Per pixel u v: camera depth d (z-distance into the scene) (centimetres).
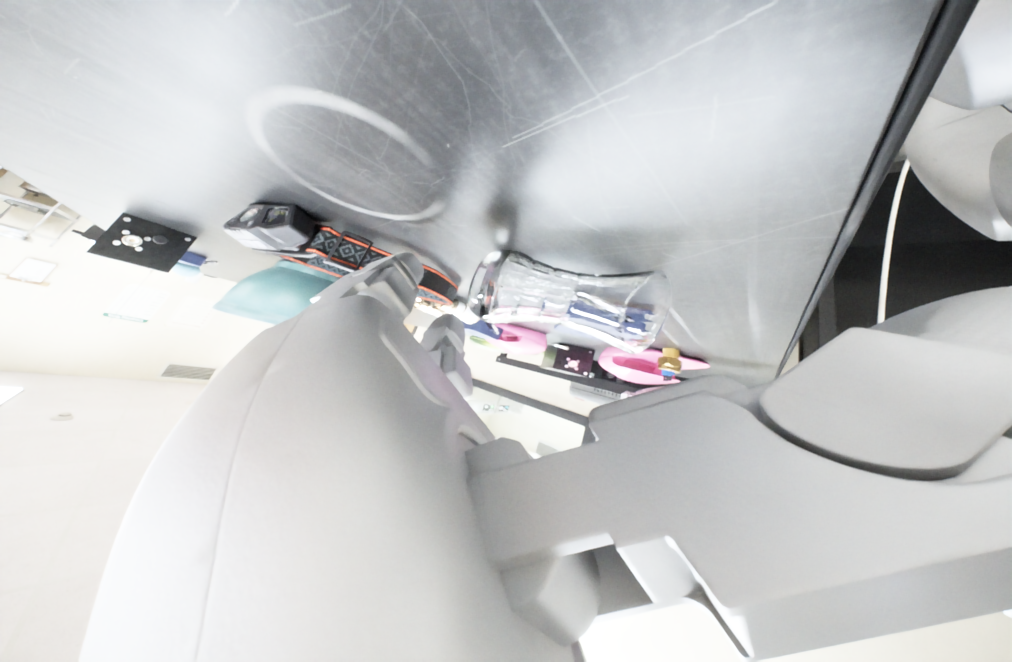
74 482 180.1
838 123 5.5
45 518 151.5
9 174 305.0
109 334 355.5
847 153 6.1
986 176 25.4
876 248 90.0
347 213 16.4
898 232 83.6
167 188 19.9
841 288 90.5
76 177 22.8
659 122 6.4
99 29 7.6
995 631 66.3
